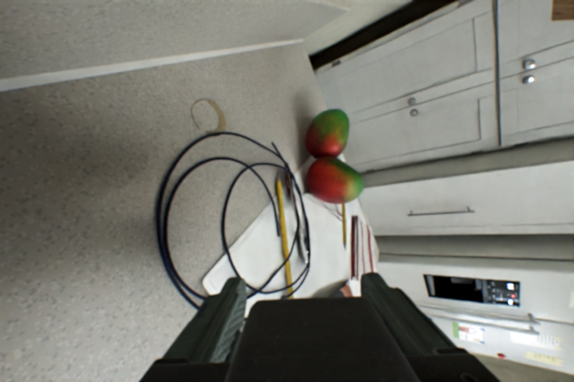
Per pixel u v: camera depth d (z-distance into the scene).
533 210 1.004
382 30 1.318
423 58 0.974
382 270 1.380
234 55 0.260
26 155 0.115
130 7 0.103
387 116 1.163
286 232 0.279
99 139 0.142
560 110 0.896
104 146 0.143
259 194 0.261
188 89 0.201
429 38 0.929
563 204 0.944
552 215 0.985
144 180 0.160
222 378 0.058
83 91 0.138
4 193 0.108
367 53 1.039
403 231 1.355
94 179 0.137
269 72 0.316
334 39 0.971
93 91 0.143
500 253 1.100
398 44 0.975
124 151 0.152
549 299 1.030
